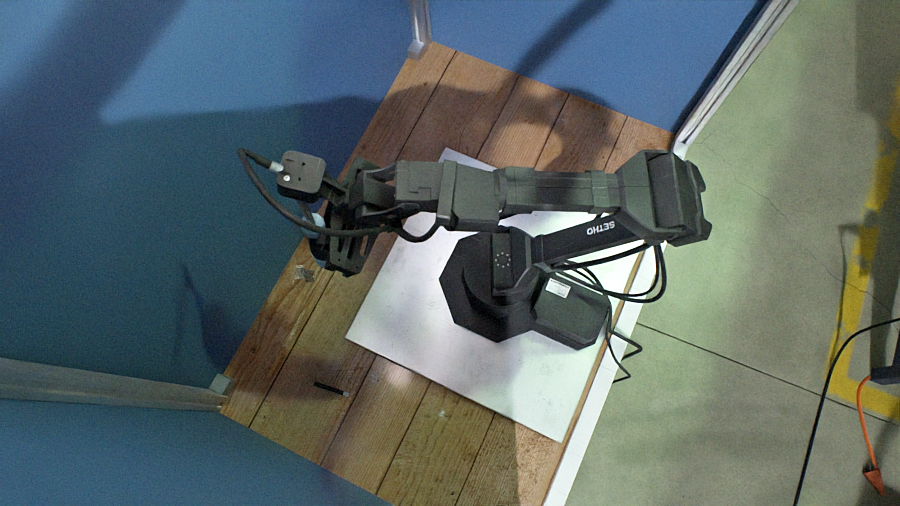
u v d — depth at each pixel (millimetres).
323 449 930
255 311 986
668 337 1682
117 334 670
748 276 1729
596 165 1066
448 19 1072
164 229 670
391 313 980
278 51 733
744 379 1640
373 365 968
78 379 597
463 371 947
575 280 904
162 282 709
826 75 1927
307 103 856
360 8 885
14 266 502
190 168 668
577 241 762
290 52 759
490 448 922
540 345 956
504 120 1100
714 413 1614
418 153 1084
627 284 996
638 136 1081
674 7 818
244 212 819
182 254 723
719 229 1776
